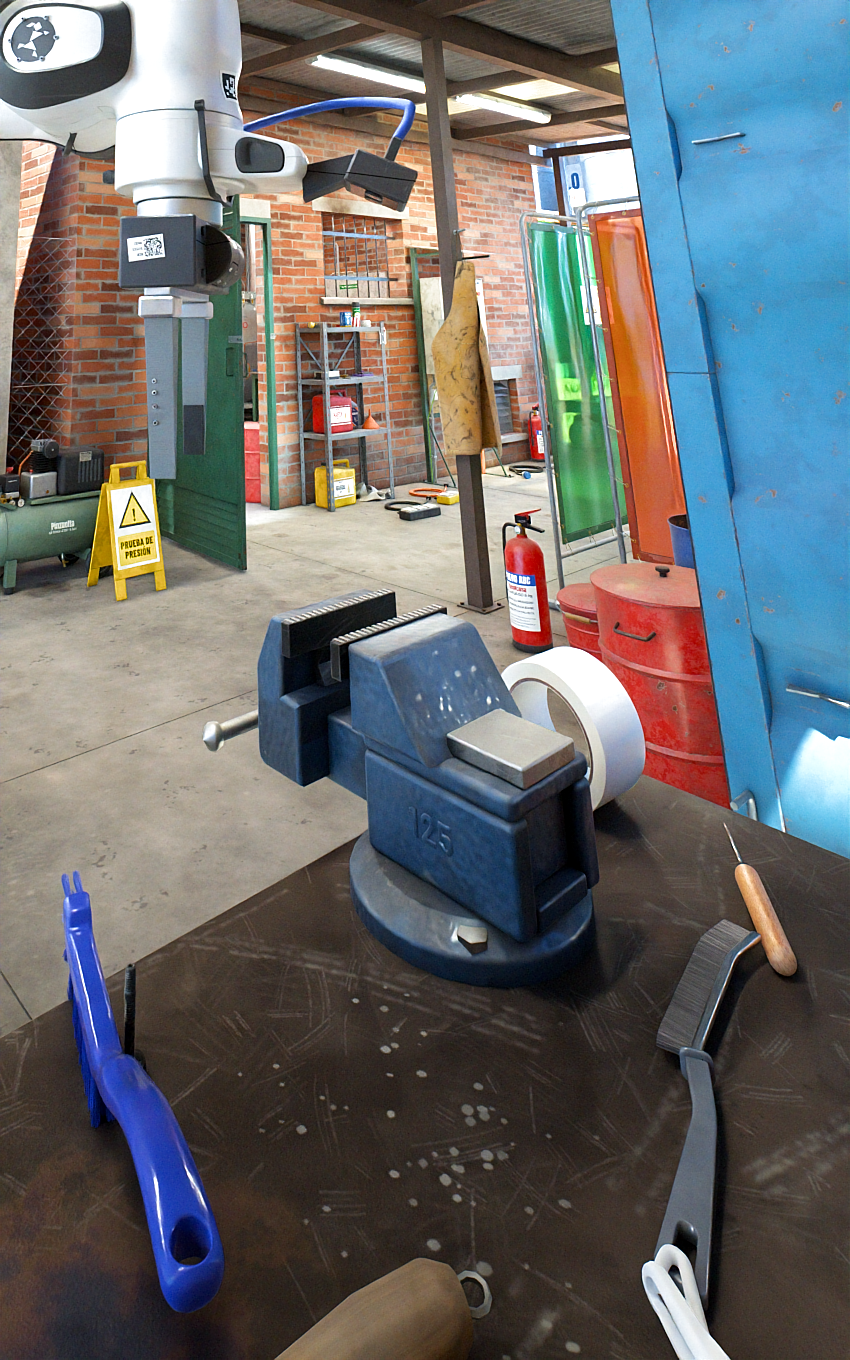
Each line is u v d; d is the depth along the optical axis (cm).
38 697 281.4
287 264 620.8
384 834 54.8
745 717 165.5
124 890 183.2
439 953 47.5
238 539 427.2
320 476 574.3
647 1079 40.6
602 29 500.4
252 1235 34.0
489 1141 37.7
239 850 196.5
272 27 509.7
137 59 52.9
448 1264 32.7
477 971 46.7
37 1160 37.2
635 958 48.3
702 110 192.2
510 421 762.7
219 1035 43.6
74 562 442.3
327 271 1059.0
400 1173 36.3
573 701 63.1
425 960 47.8
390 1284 29.6
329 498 566.7
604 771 60.4
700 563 176.2
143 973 48.0
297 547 467.5
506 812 48.3
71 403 489.4
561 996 45.7
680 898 53.3
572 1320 30.8
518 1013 44.6
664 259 191.7
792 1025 43.5
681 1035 42.0
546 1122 38.5
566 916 49.6
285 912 52.7
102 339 511.3
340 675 57.6
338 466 589.8
